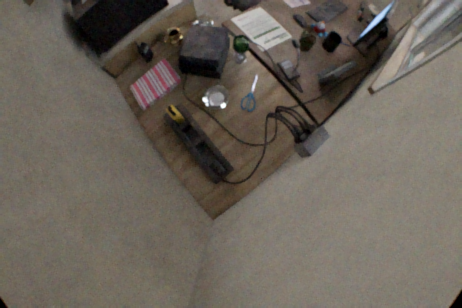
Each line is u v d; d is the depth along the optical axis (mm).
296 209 323
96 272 137
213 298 208
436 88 148
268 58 843
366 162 248
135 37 731
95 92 510
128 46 747
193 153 733
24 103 153
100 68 712
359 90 732
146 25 714
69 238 137
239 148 791
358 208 180
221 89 752
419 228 73
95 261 150
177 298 217
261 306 142
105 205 256
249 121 804
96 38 563
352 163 290
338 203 228
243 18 876
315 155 525
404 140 183
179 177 777
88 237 170
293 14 885
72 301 71
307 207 296
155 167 629
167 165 781
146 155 627
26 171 120
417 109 188
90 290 106
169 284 236
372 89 484
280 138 795
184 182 775
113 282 147
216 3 1746
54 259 93
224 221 628
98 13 465
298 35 863
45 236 101
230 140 795
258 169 780
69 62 398
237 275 242
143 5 602
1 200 58
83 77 466
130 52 793
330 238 177
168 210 476
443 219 51
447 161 77
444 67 131
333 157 394
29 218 92
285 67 807
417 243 65
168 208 486
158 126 805
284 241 251
